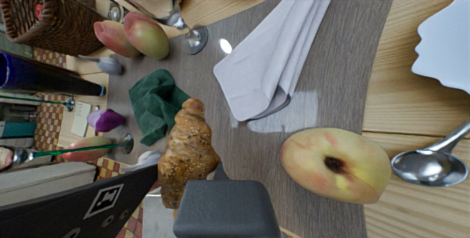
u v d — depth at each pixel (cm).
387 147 14.7
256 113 18.3
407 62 14.7
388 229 14.7
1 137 325.9
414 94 14.3
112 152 41.2
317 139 11.9
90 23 42.1
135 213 158.0
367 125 15.3
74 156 35.1
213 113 25.0
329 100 16.8
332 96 16.7
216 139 24.3
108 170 194.4
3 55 35.3
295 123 18.3
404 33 15.0
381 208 14.8
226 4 25.1
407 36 14.9
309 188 11.9
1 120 326.8
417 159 13.9
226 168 22.9
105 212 8.8
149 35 26.5
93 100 49.3
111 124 35.6
